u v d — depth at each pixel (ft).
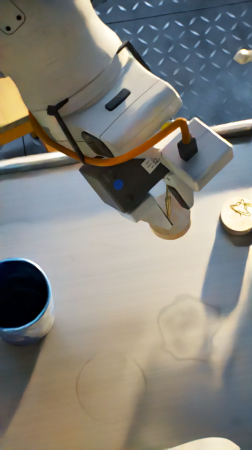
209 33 6.714
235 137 3.213
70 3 1.954
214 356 2.923
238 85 6.555
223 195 3.129
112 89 2.034
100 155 2.042
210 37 6.702
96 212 3.106
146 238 3.071
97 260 3.042
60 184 3.144
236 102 6.505
